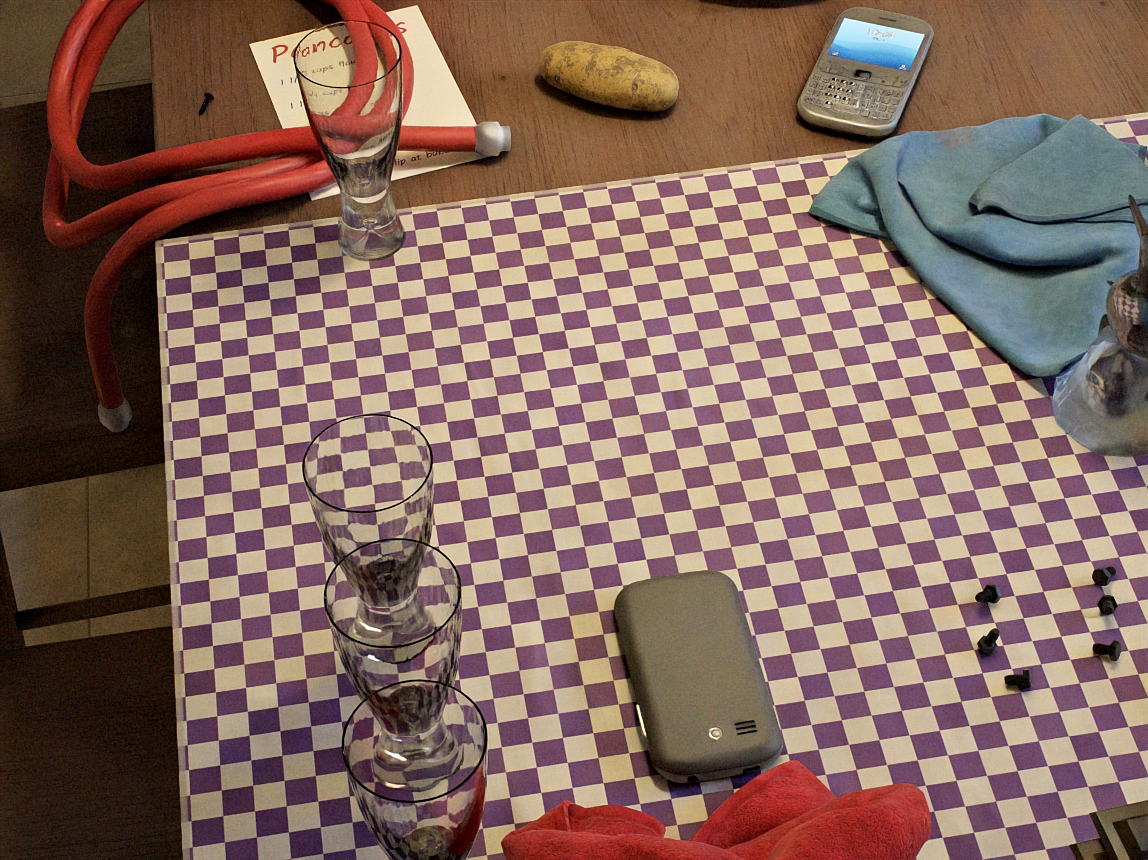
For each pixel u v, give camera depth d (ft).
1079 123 4.567
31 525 7.212
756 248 4.478
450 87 4.865
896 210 4.436
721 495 4.022
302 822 3.561
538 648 3.792
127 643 5.021
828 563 3.906
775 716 3.643
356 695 3.733
